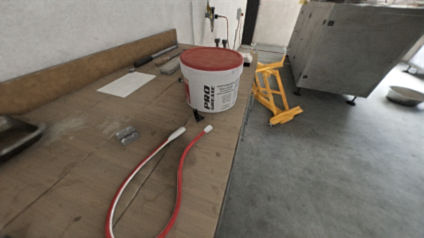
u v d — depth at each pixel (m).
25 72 0.393
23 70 0.389
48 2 0.405
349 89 1.826
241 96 0.505
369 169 1.216
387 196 1.051
